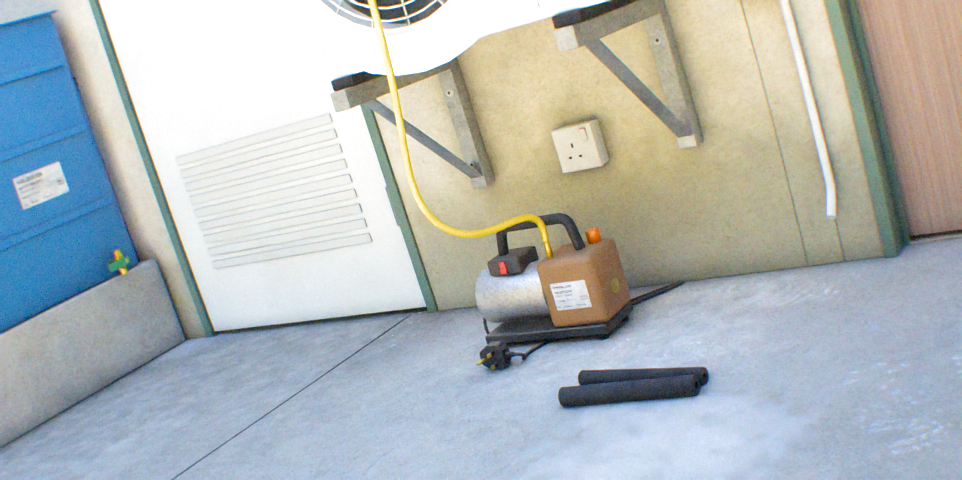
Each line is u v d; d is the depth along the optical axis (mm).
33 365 2527
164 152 2731
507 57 2108
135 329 2789
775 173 1901
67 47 2796
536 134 2135
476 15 1729
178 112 2653
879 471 1172
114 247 2790
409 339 2281
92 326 2681
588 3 1619
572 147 2056
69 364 2611
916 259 1779
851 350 1516
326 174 2464
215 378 2453
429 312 2433
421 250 2391
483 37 2121
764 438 1348
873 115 1807
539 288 1939
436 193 2315
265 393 2220
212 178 2662
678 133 1924
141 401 2454
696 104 1936
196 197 2718
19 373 2492
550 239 2204
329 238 2528
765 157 1900
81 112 2750
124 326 2762
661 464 1374
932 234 1863
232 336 2804
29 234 2578
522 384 1816
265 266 2675
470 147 2185
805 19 1774
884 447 1219
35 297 2577
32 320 2542
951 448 1162
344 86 1907
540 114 2115
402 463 1644
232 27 2462
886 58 1781
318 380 2195
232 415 2141
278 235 2608
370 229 2452
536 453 1530
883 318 1587
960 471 1109
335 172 2448
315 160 2467
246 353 2588
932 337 1462
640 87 1796
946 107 1754
